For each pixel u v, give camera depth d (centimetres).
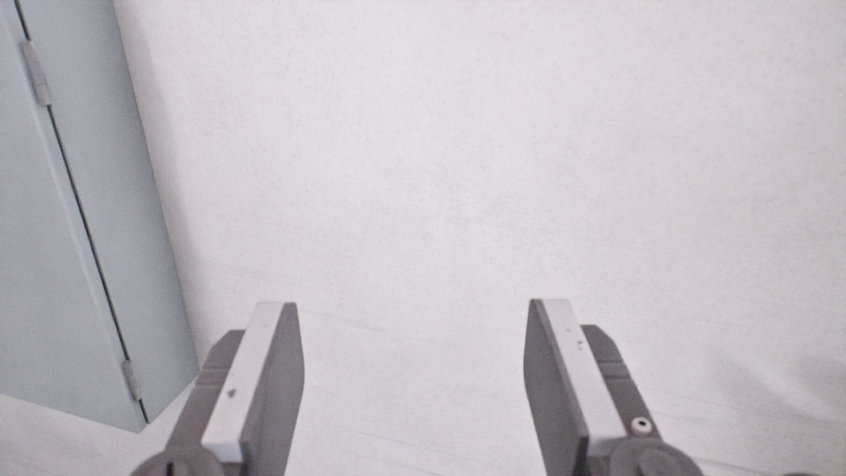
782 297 37.4
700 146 34.8
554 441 9.6
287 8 39.1
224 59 42.4
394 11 36.9
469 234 42.6
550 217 40.0
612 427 8.3
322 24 38.8
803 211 34.7
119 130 45.5
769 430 42.1
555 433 9.5
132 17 43.3
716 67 32.7
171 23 42.5
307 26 39.2
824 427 40.6
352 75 39.8
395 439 55.3
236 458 8.2
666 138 35.2
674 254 38.4
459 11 35.7
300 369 11.8
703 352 40.9
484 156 39.5
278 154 44.7
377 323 49.4
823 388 39.3
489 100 37.6
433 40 37.0
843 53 30.5
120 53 44.5
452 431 52.4
